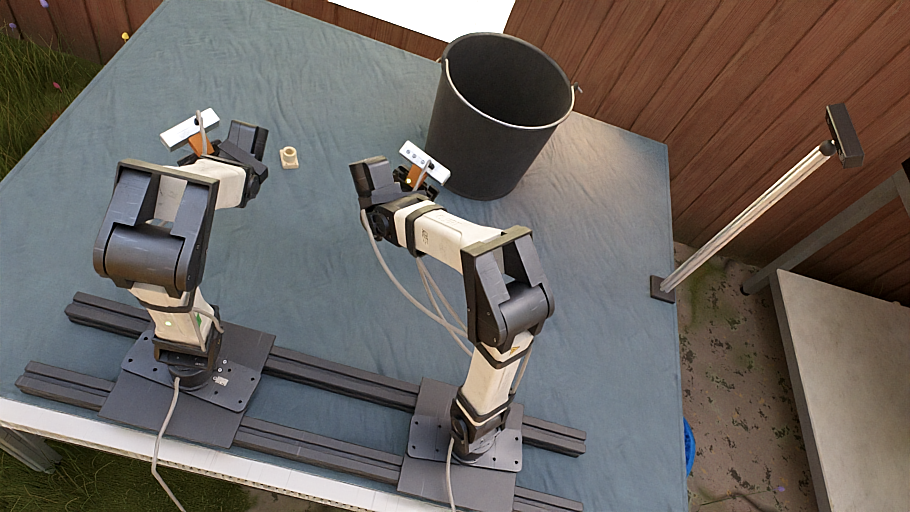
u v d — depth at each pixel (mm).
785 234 2486
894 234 2409
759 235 2532
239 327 969
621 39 1857
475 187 1292
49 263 982
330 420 975
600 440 1099
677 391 1210
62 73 2169
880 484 1938
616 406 1149
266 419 946
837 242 2499
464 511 957
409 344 1092
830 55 1801
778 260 2393
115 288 991
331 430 966
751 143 2122
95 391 866
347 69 1452
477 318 688
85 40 2154
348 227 1196
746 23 1755
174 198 625
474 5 1826
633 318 1283
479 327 691
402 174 983
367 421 992
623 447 1104
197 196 598
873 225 2383
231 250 1092
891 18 1669
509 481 960
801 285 2367
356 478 937
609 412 1137
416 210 793
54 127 1125
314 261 1130
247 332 968
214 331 823
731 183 2303
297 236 1149
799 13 1707
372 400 999
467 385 824
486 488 943
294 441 909
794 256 2309
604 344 1222
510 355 725
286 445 896
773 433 2214
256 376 924
